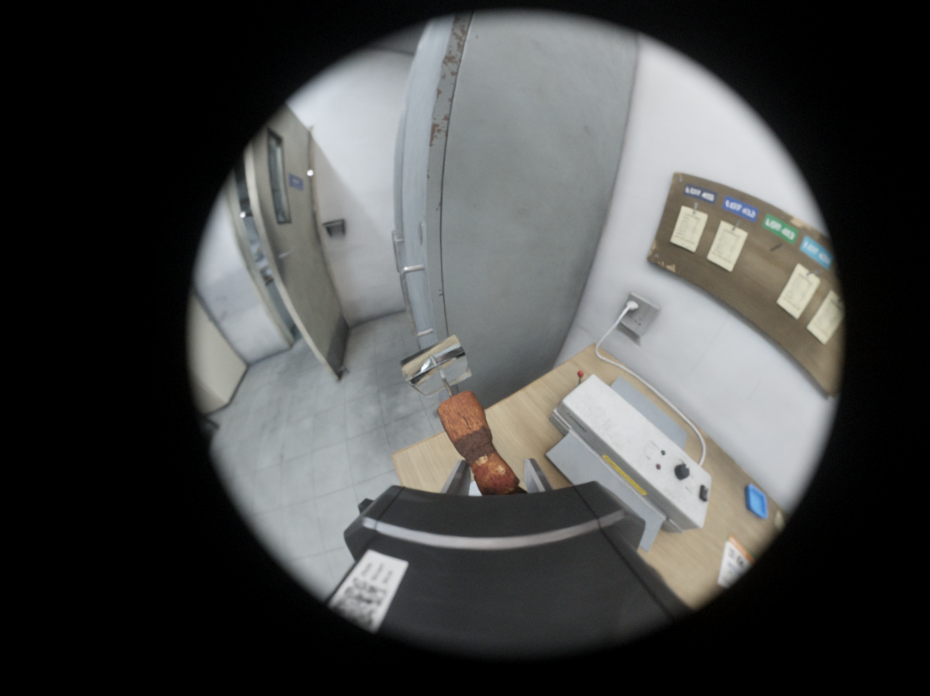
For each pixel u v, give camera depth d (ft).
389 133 2.040
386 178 2.938
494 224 0.691
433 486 0.564
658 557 0.250
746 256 0.427
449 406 0.367
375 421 2.608
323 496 1.082
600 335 1.688
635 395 1.051
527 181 0.627
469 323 0.956
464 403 0.376
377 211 3.402
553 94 0.323
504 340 1.259
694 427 0.872
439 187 0.455
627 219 1.067
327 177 1.784
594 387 0.895
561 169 0.664
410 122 0.526
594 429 0.688
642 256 1.098
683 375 1.040
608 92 0.347
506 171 0.544
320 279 2.781
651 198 0.832
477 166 0.470
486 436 0.340
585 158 0.677
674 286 0.963
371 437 2.324
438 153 0.363
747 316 0.515
